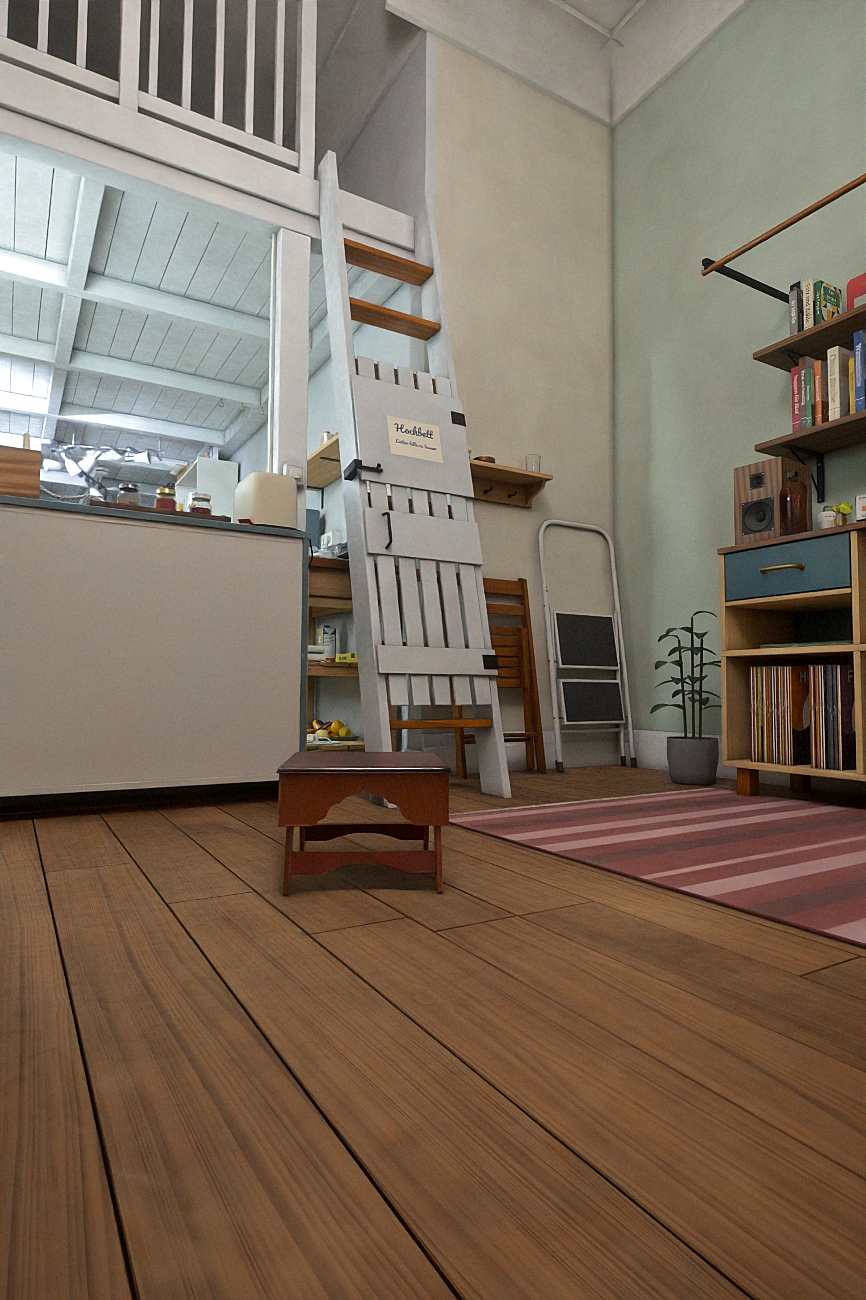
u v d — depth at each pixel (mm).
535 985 868
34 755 1901
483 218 3209
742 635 2499
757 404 2873
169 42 3424
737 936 1045
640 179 3458
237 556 2195
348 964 929
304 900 1206
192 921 1094
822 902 1195
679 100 3268
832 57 2653
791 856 1525
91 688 1977
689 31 3213
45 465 5466
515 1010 799
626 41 3383
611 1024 768
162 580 2082
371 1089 640
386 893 1251
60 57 3510
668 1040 734
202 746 2118
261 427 4972
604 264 3573
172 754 2075
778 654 2297
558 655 3188
